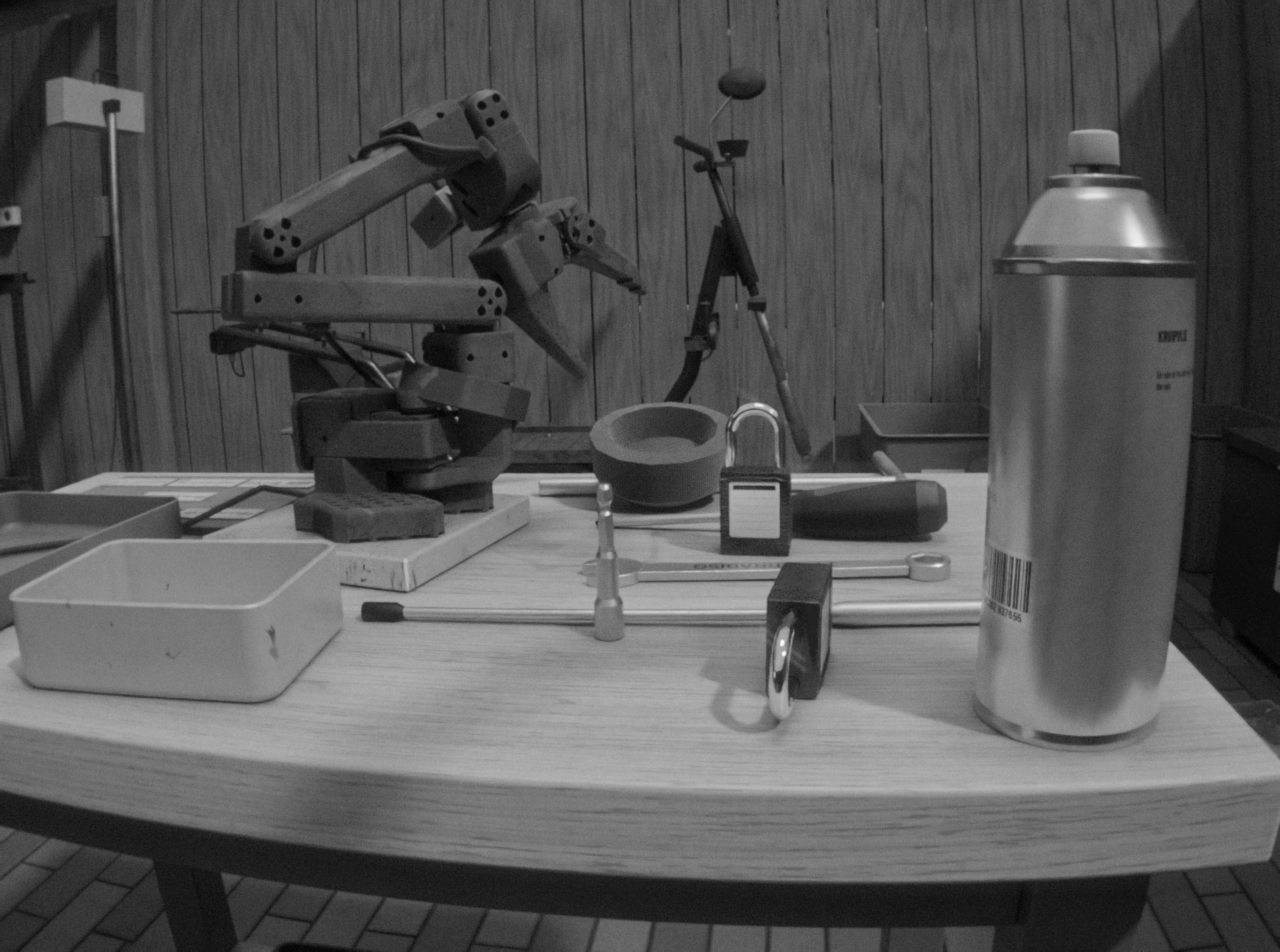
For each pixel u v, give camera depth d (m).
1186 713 0.310
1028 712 0.300
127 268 3.033
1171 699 0.322
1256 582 1.748
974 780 0.282
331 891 1.196
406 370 0.523
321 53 2.897
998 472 0.305
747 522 0.519
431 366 0.520
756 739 0.318
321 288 0.467
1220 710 0.309
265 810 0.316
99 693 0.356
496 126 0.506
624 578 0.478
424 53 2.854
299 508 0.523
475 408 0.524
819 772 0.295
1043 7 2.568
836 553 0.520
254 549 0.428
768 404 2.917
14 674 0.370
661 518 0.575
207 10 2.920
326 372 2.473
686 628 0.421
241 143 2.992
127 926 1.085
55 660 0.351
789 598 0.343
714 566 0.487
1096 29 2.555
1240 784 0.265
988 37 2.610
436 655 0.398
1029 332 0.283
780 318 2.862
